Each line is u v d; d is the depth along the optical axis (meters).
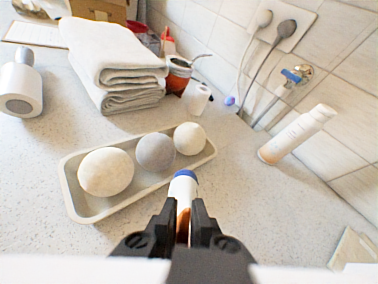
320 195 0.337
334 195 0.352
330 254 0.247
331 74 0.311
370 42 0.261
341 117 0.317
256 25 0.374
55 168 0.208
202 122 0.389
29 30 0.427
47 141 0.231
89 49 0.246
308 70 0.334
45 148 0.223
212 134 0.367
